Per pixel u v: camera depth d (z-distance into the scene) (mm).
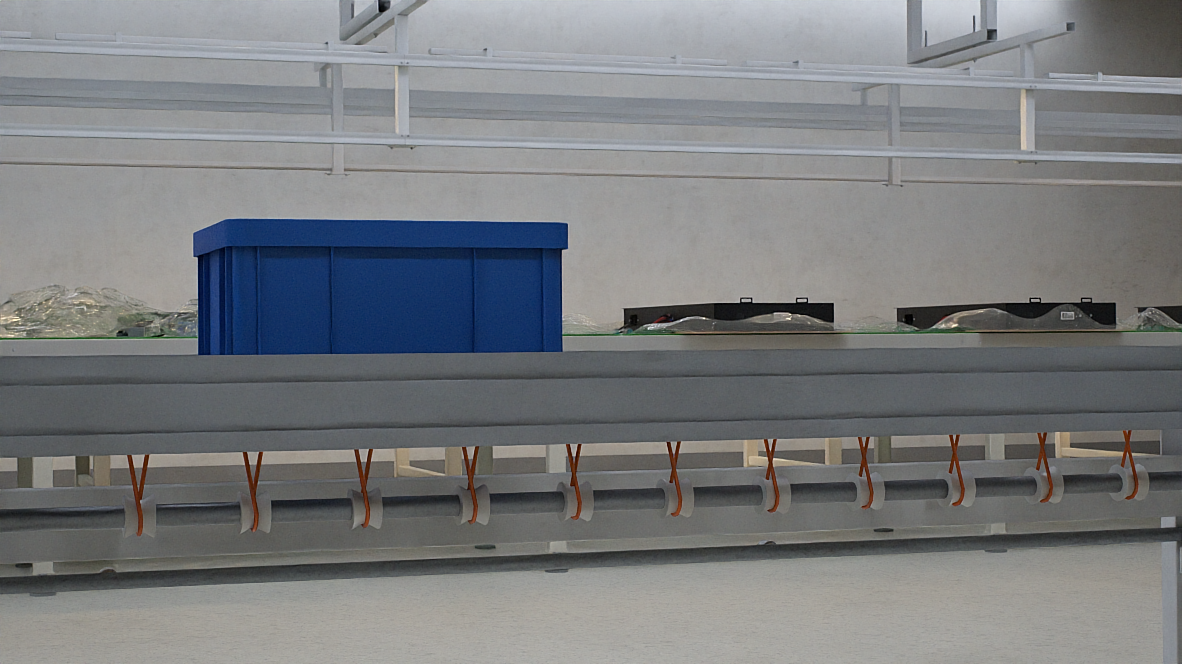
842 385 2298
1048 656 4876
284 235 2238
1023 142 7883
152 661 4918
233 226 2226
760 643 5130
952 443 2506
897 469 2869
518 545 7733
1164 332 7532
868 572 6712
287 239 2239
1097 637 5184
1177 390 2440
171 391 2058
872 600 5975
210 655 5007
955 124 9107
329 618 5678
